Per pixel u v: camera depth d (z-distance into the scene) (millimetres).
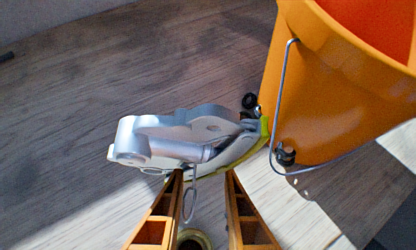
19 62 441
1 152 351
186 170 140
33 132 378
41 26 501
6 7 417
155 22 554
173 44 526
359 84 200
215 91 480
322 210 393
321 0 364
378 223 395
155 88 461
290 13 221
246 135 88
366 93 216
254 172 408
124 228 333
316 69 235
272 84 327
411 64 341
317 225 379
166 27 550
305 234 369
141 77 469
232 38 566
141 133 97
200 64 509
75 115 406
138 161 95
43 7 472
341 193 413
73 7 516
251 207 110
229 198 116
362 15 374
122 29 527
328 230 377
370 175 440
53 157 364
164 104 446
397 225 1168
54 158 364
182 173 132
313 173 424
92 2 535
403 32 344
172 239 91
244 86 498
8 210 312
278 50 286
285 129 351
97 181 359
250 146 98
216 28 575
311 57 232
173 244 95
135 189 363
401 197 427
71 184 349
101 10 565
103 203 345
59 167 358
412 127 521
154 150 100
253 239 108
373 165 452
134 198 356
